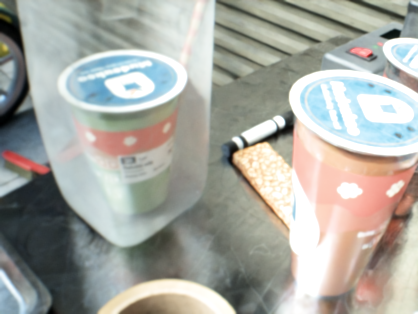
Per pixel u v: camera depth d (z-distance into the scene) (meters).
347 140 0.214
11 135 1.276
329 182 0.231
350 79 0.280
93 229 0.290
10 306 0.209
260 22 1.161
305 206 0.254
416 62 0.341
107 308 0.201
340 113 0.237
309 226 0.260
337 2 1.036
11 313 0.205
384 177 0.230
